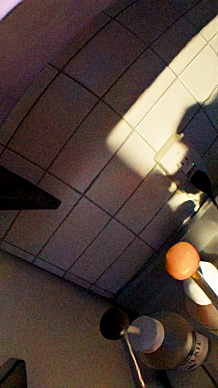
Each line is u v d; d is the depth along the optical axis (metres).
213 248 0.398
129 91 0.248
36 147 0.298
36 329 0.300
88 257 0.439
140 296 0.488
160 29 0.161
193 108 0.260
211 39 0.149
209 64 0.192
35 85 0.236
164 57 0.201
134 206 0.379
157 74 0.225
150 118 0.277
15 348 0.251
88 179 0.339
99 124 0.283
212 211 0.363
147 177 0.345
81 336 0.350
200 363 0.299
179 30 0.154
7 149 0.294
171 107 0.263
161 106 0.263
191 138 0.298
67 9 0.069
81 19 0.118
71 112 0.268
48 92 0.245
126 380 0.323
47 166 0.319
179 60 0.200
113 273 0.475
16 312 0.302
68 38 0.163
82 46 0.199
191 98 0.247
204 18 0.114
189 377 0.326
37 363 0.253
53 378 0.247
